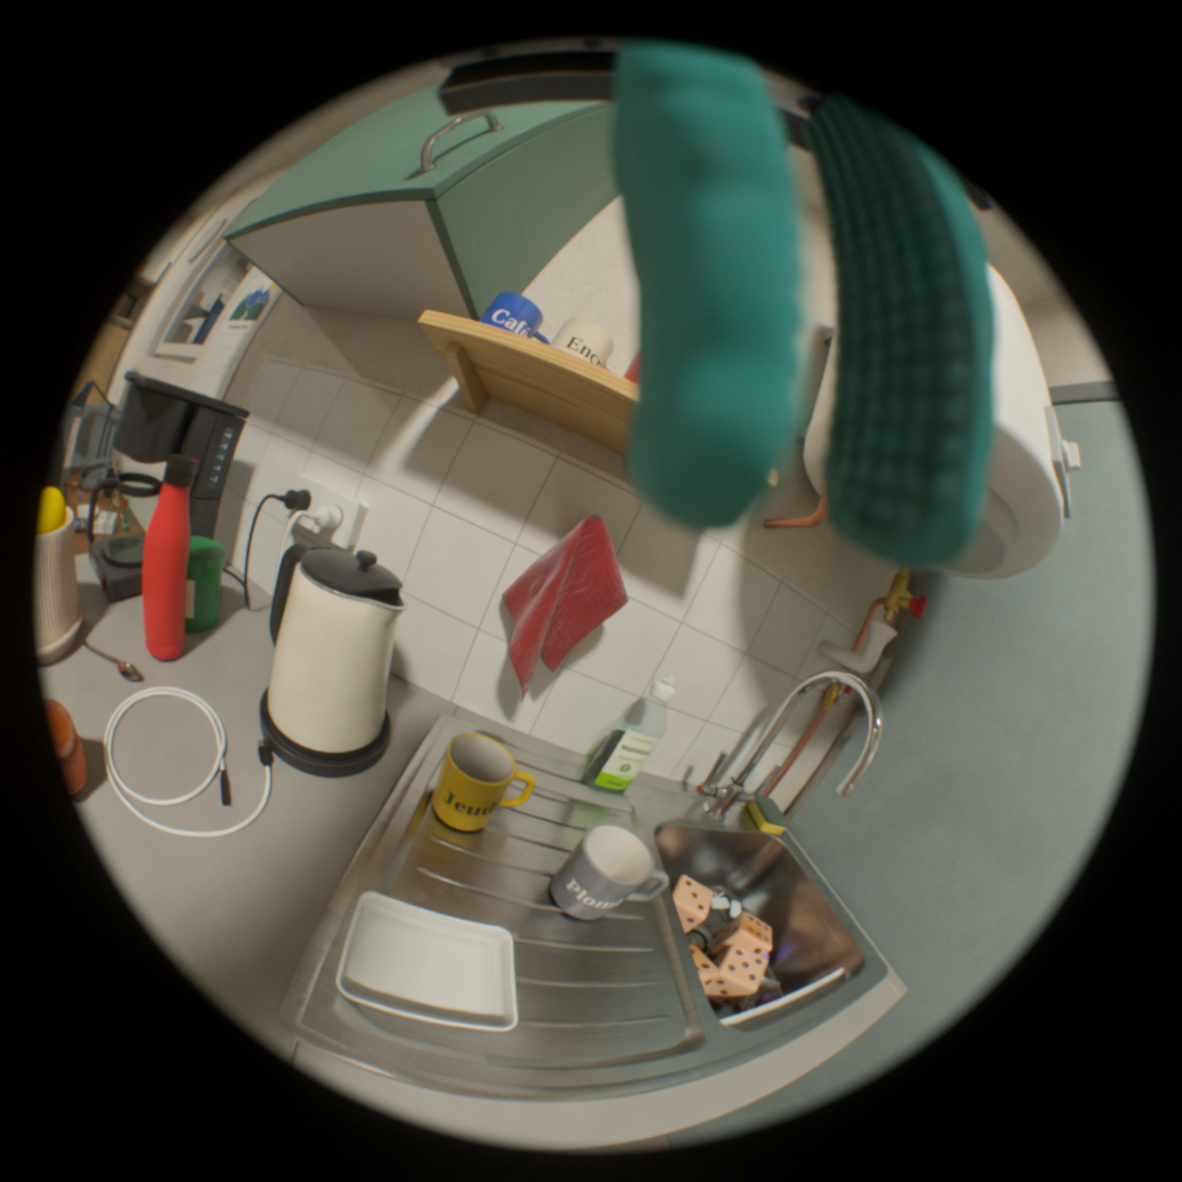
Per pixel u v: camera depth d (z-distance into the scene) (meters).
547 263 0.400
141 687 0.103
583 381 0.295
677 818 0.460
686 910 0.347
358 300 0.331
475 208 0.175
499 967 0.143
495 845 0.289
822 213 0.365
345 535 0.411
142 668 0.116
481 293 0.320
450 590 0.483
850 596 0.573
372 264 0.230
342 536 0.411
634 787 0.510
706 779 0.490
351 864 0.169
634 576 0.508
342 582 0.236
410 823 0.254
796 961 0.240
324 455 0.417
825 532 0.542
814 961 0.216
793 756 0.589
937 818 0.272
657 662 0.536
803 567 0.549
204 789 0.112
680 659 0.539
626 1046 0.084
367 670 0.270
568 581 0.429
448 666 0.502
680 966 0.183
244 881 0.080
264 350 0.345
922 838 0.277
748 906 0.414
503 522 0.474
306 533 0.436
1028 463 0.101
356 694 0.263
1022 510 0.136
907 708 0.460
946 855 0.208
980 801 0.205
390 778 0.297
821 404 0.333
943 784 0.299
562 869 0.257
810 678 0.453
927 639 0.470
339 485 0.431
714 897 0.439
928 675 0.438
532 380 0.335
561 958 0.175
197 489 0.244
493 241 0.248
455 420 0.438
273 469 0.403
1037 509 0.113
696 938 0.339
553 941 0.191
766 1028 0.086
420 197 0.122
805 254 0.421
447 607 0.486
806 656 0.570
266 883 0.095
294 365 0.366
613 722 0.547
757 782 0.617
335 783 0.241
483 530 0.473
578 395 0.333
